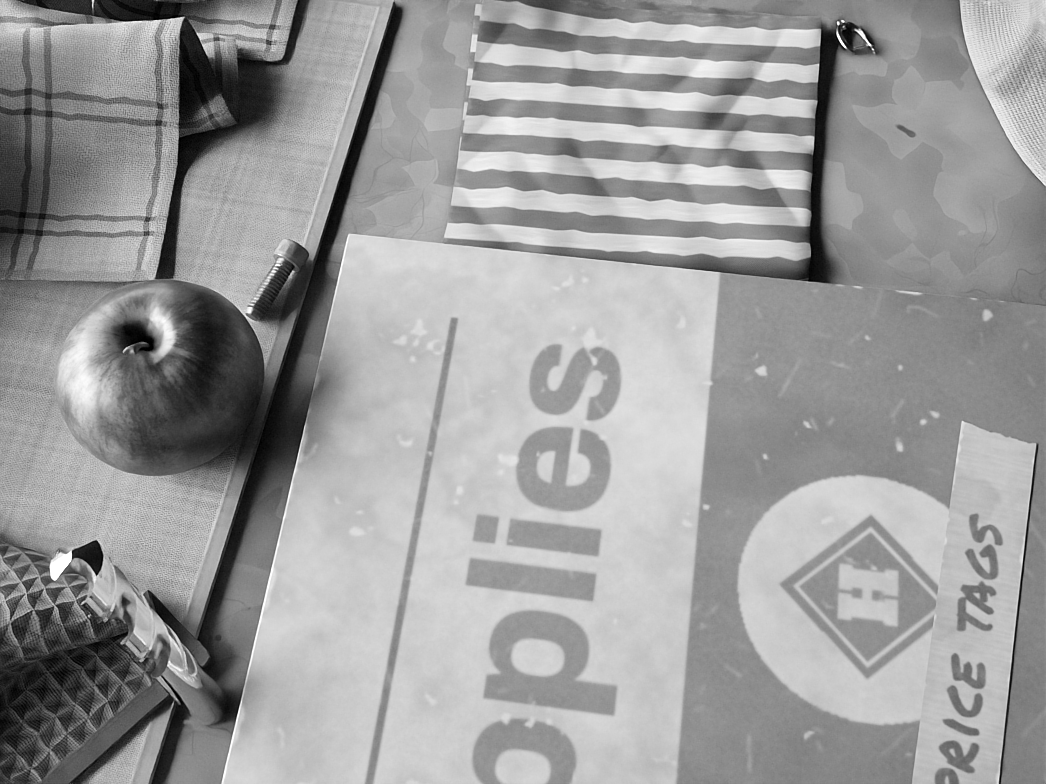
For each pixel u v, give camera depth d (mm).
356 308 495
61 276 532
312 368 519
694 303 492
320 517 460
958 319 486
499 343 487
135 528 489
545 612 443
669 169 549
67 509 492
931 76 570
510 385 480
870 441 467
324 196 549
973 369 478
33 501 494
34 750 453
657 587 446
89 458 501
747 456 466
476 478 465
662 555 451
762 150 551
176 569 481
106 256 536
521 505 460
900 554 449
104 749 452
